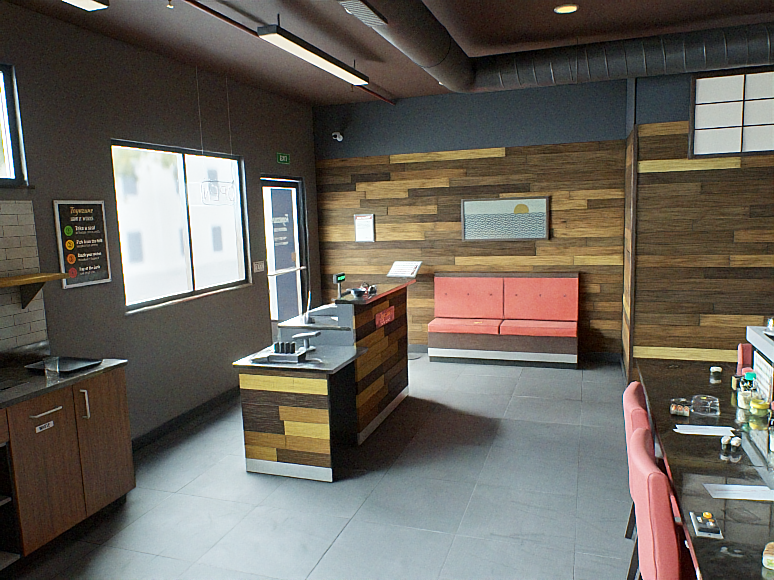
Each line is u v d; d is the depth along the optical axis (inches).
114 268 165.42
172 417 189.24
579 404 200.98
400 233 276.19
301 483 149.52
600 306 251.65
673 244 196.50
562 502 135.48
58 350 148.23
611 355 252.39
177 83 189.74
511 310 258.82
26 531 114.01
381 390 188.69
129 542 125.05
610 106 239.55
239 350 225.17
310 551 119.38
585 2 148.18
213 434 185.17
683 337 199.29
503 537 122.00
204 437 182.93
